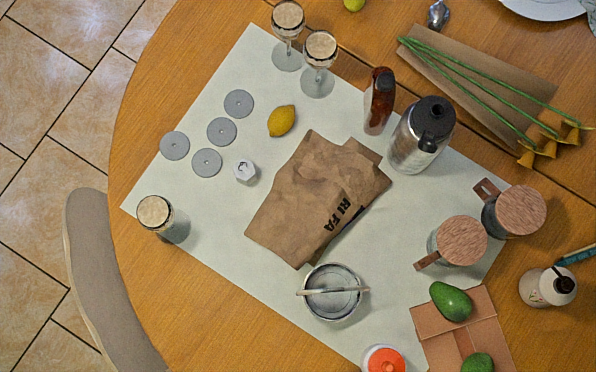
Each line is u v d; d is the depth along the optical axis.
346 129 1.474
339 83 1.490
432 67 1.496
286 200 1.434
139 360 1.467
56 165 2.210
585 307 1.418
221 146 1.463
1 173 2.205
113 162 1.459
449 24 1.514
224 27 1.509
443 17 1.497
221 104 1.481
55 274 2.155
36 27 2.284
